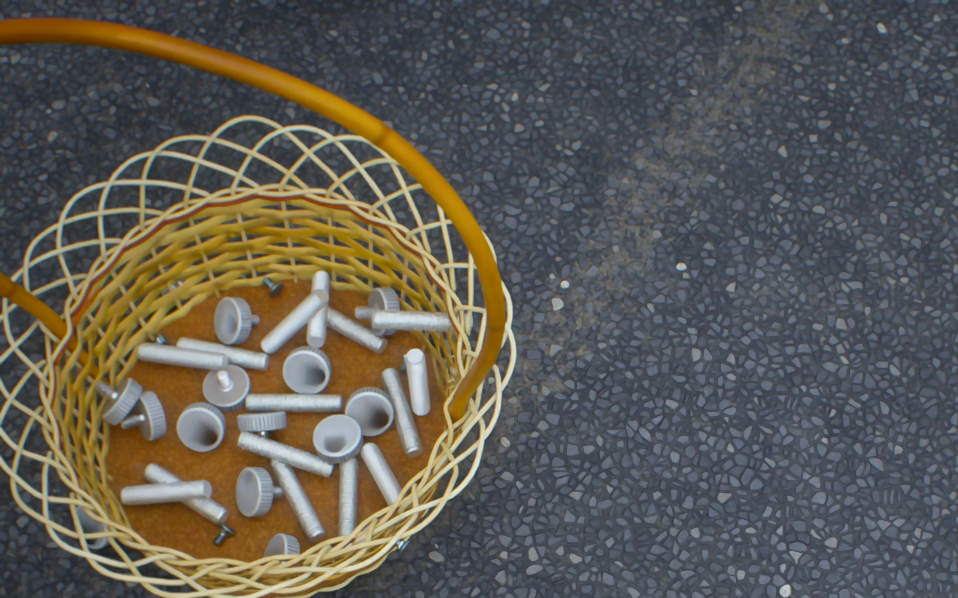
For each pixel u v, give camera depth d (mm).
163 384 1087
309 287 1118
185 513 1056
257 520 1057
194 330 1102
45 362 997
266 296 1114
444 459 982
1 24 707
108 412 1044
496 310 850
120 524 1005
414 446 1068
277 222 1075
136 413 1067
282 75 709
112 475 1063
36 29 701
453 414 995
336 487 1068
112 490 1059
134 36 697
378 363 1100
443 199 766
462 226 784
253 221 1068
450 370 1071
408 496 978
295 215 1065
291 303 1113
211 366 1075
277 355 1099
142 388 1085
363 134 729
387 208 1040
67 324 1005
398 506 977
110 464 1065
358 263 1089
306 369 1074
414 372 1042
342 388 1093
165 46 698
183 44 699
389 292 1081
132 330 1079
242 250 1086
